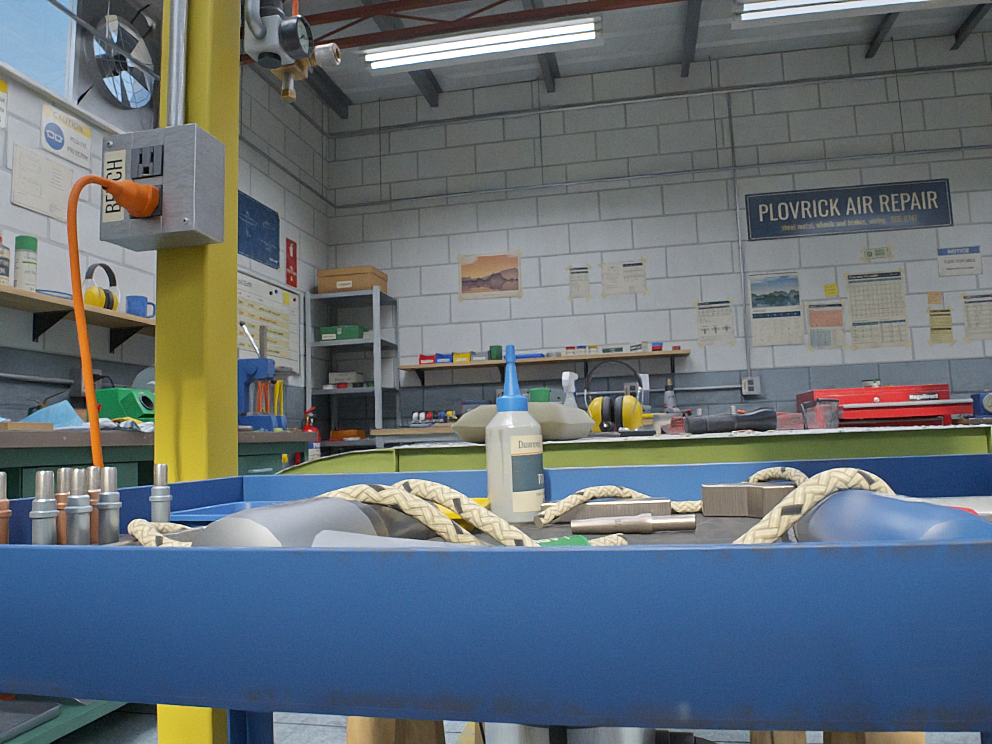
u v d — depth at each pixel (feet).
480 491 2.077
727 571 0.567
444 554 0.612
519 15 11.592
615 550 0.585
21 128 7.987
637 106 15.198
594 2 11.367
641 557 0.581
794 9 10.904
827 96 14.457
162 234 2.213
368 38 12.079
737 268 14.533
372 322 15.945
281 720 7.184
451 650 0.604
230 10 2.554
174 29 2.374
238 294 12.380
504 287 15.427
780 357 14.235
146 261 10.079
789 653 0.553
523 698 0.589
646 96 15.185
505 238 15.521
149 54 10.444
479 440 2.568
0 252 7.140
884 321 13.905
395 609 0.616
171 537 1.323
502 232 15.545
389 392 15.664
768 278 14.383
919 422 12.172
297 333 14.493
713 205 14.731
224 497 2.120
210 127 2.405
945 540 0.540
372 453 2.425
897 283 13.913
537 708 0.587
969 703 0.525
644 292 14.849
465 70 15.291
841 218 14.211
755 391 14.105
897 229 13.988
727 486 1.821
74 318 8.498
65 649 0.676
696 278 14.674
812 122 14.479
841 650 0.546
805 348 14.158
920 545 0.541
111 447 6.389
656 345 14.161
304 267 15.038
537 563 0.596
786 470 1.757
